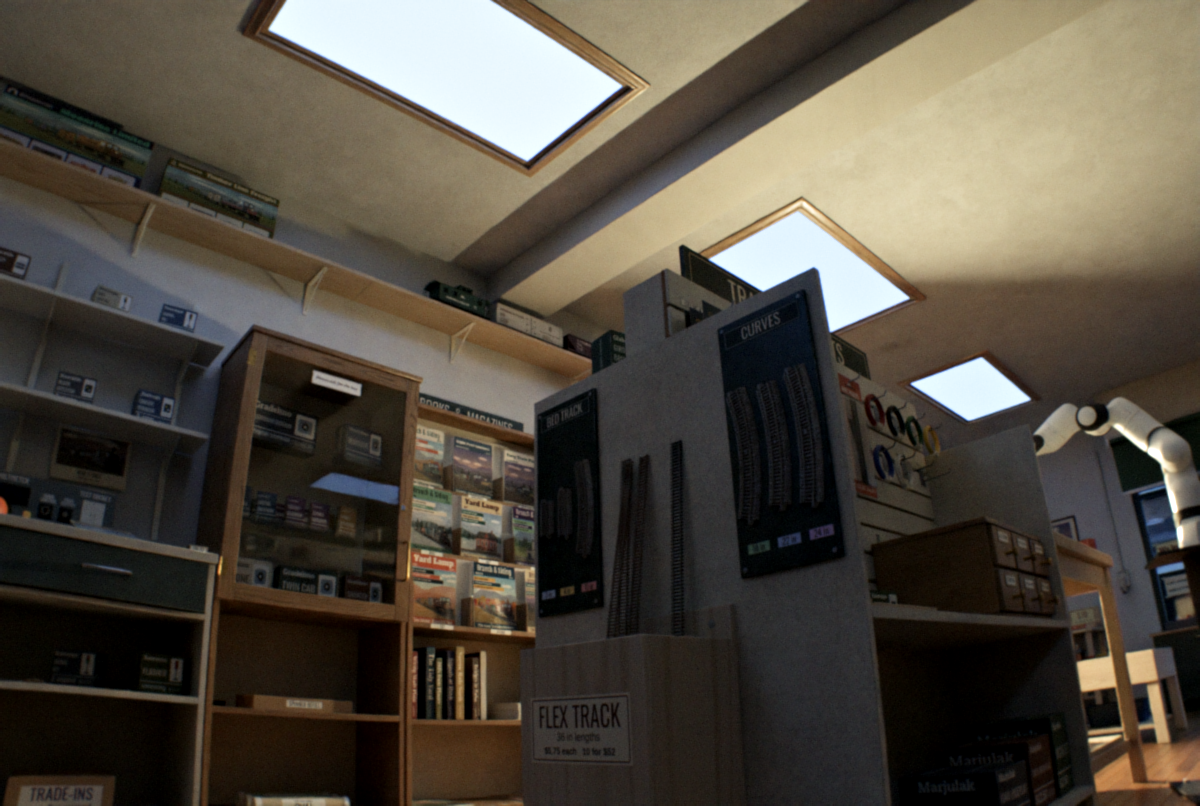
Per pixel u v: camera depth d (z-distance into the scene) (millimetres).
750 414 1351
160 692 1942
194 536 2519
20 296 2166
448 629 2809
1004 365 5195
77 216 2503
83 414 2208
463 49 2559
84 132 2519
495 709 3017
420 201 3351
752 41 2582
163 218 2665
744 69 2709
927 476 2364
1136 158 3109
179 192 2762
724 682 1207
